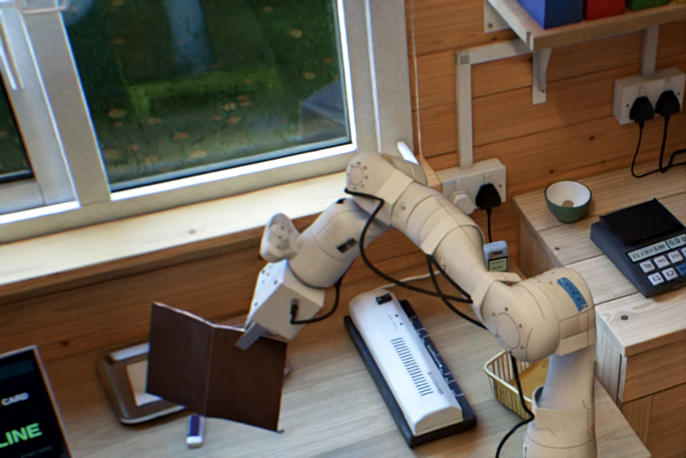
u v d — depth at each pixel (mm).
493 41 2264
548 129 2454
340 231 1574
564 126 2472
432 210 1482
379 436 2158
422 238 1481
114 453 2096
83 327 2238
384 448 2138
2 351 2194
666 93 2479
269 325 1641
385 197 1503
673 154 2641
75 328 2232
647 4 2040
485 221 2528
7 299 2134
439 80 2259
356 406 2208
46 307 2178
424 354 2218
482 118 2359
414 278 2466
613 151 2576
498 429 2188
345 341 2332
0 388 1959
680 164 2621
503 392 2193
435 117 2306
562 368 1453
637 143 2594
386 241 2438
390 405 2175
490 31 2243
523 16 2001
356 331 2305
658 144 2625
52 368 2234
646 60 2442
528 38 1969
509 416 2213
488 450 2150
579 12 1985
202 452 2108
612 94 2477
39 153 2017
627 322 2245
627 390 2319
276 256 1576
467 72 2257
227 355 1724
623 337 2213
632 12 2035
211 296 2324
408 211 1495
